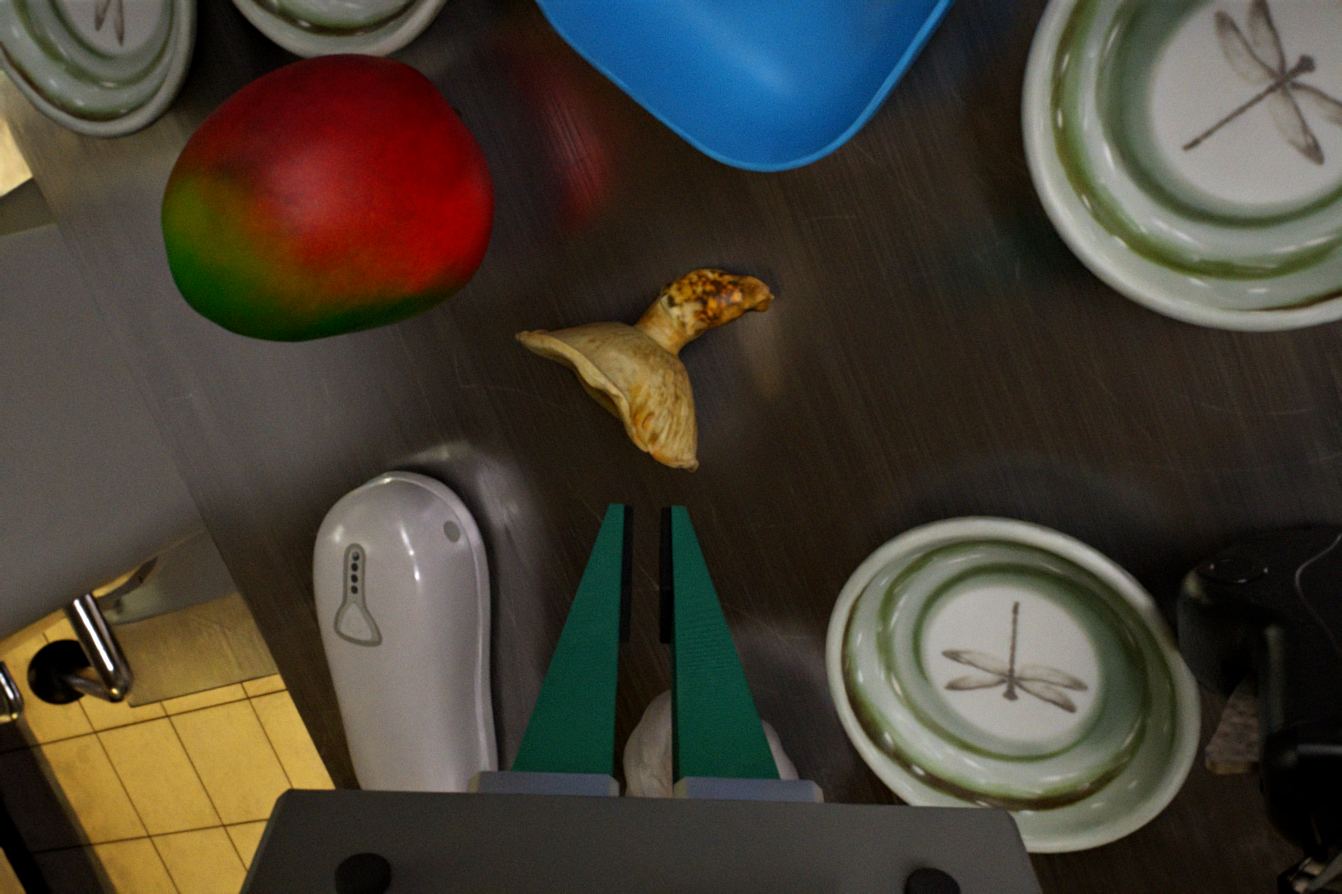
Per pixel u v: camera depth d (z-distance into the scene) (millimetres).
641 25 323
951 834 156
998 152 314
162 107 399
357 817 154
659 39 323
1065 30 279
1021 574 339
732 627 398
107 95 421
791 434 366
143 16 409
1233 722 258
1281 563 291
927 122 319
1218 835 349
